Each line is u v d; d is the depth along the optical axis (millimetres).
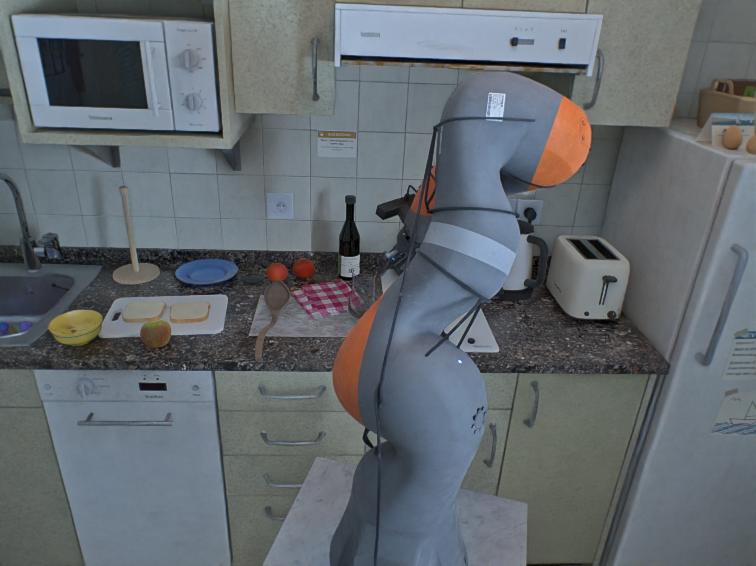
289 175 1849
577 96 1456
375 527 874
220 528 1706
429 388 757
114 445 1553
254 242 1945
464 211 796
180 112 1375
